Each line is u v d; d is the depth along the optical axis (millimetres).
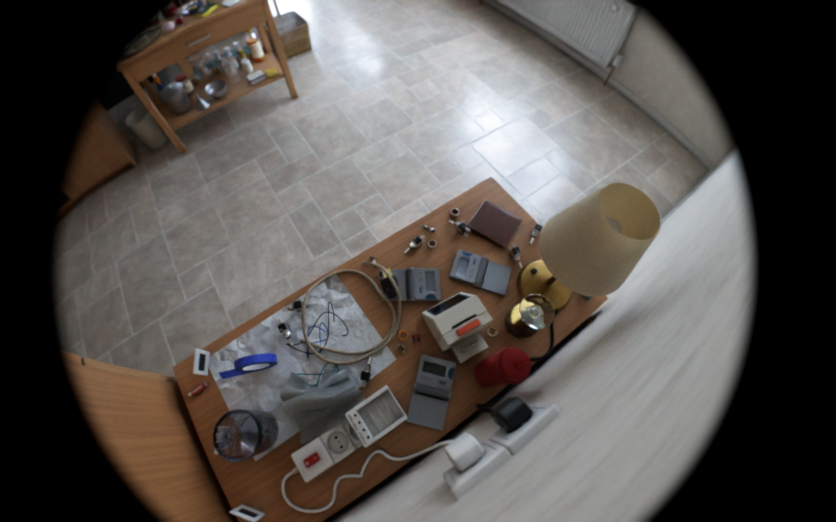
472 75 2167
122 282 1504
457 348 611
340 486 533
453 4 2639
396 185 1750
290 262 1553
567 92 2114
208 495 503
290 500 521
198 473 518
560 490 186
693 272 391
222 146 1887
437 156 1838
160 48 1321
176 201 1716
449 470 352
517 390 574
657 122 2019
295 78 2160
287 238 1609
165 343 1378
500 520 200
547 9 2143
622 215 499
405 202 1702
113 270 1533
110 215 1684
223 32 1466
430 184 1753
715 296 263
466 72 2181
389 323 658
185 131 1957
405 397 599
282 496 523
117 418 411
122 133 1808
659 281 509
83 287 1489
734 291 232
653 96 1952
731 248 328
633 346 334
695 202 1127
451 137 1902
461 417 583
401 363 625
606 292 487
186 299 1470
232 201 1709
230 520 509
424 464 519
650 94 1963
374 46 2323
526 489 218
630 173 1806
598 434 219
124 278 1514
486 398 597
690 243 567
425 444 564
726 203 571
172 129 1718
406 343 641
